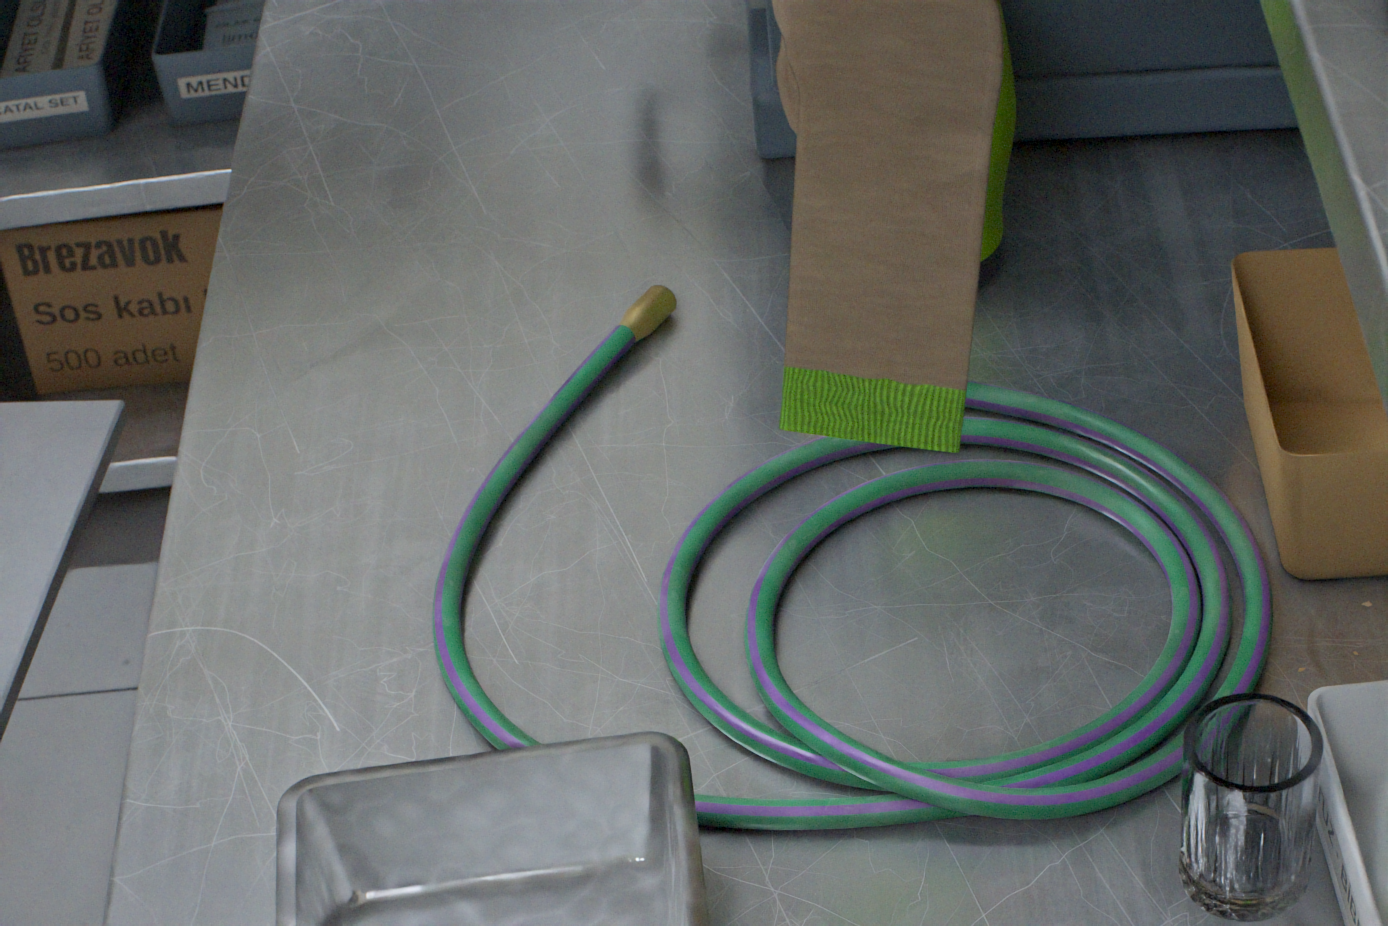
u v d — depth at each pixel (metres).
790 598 1.113
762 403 1.189
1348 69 0.687
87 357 2.429
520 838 1.016
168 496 2.558
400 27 1.399
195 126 2.223
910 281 0.943
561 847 1.021
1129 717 1.051
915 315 0.953
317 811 0.996
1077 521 1.134
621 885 1.021
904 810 1.027
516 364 1.214
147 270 2.360
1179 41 1.256
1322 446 1.156
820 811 1.027
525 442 1.164
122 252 2.346
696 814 0.975
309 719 1.083
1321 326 1.154
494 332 1.230
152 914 1.023
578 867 1.025
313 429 1.194
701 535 1.124
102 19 2.294
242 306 1.253
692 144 1.315
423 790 0.997
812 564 1.124
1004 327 1.215
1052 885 1.013
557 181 1.301
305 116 1.351
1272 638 1.088
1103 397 1.183
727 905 1.014
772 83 1.266
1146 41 1.256
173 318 2.399
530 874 1.024
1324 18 0.702
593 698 1.083
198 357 1.232
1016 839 1.028
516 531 1.145
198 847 1.043
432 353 1.223
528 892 1.020
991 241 1.218
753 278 1.245
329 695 1.091
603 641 1.102
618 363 1.211
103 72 2.181
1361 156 0.662
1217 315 1.215
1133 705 1.053
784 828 1.031
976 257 0.933
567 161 1.311
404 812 1.002
